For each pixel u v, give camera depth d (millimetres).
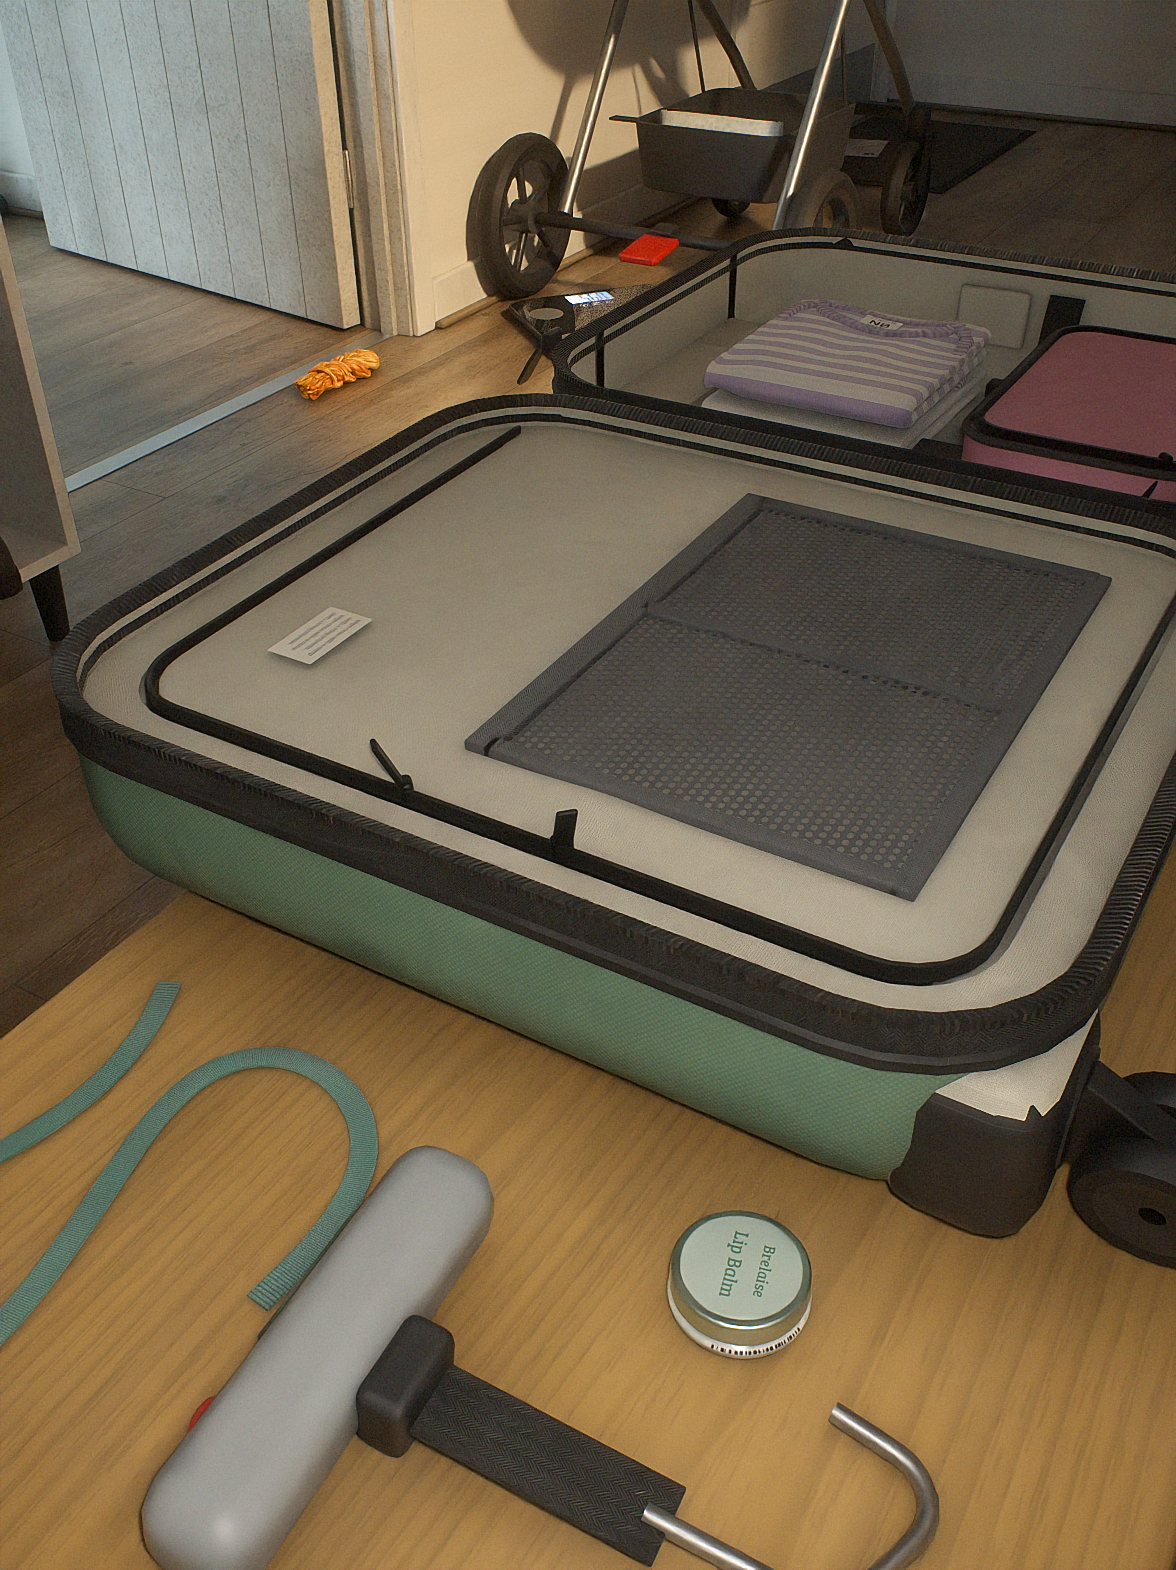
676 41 2998
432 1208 420
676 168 2573
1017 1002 400
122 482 2033
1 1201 464
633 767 506
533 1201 462
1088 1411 402
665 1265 442
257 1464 359
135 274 2835
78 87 2678
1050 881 460
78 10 2578
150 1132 484
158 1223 457
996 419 747
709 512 672
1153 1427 398
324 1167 474
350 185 2414
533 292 2679
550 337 823
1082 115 3833
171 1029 526
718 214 3144
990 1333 422
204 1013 532
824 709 532
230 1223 456
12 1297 433
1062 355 822
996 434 735
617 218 2971
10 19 2711
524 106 2607
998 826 481
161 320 2605
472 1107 494
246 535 639
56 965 1228
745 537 646
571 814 456
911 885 451
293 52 2299
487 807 495
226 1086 503
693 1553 372
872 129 3776
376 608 604
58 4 2605
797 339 875
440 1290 414
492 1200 437
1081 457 713
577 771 502
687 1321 416
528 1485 374
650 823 484
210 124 2499
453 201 2509
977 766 502
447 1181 428
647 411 740
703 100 2769
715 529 649
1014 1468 389
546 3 2574
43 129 2805
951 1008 416
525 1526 378
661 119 2601
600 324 855
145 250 2780
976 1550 371
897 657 560
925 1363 414
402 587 619
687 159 2551
